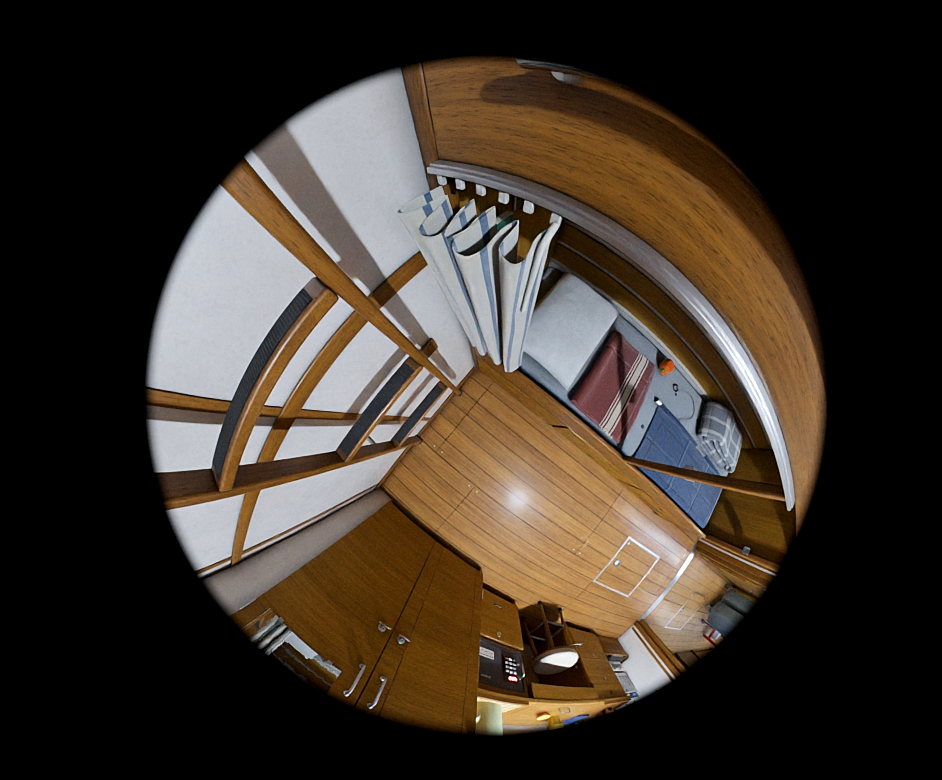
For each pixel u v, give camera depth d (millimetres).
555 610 925
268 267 112
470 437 1169
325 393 314
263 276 113
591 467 1133
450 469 1132
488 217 158
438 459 1143
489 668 385
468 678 269
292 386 235
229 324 102
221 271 66
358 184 126
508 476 1126
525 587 976
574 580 978
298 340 125
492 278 214
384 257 241
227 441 94
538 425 1184
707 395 728
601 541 1033
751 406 489
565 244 733
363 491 875
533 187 124
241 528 192
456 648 391
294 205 91
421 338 497
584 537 1044
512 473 1130
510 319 267
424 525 1062
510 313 247
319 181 91
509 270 157
